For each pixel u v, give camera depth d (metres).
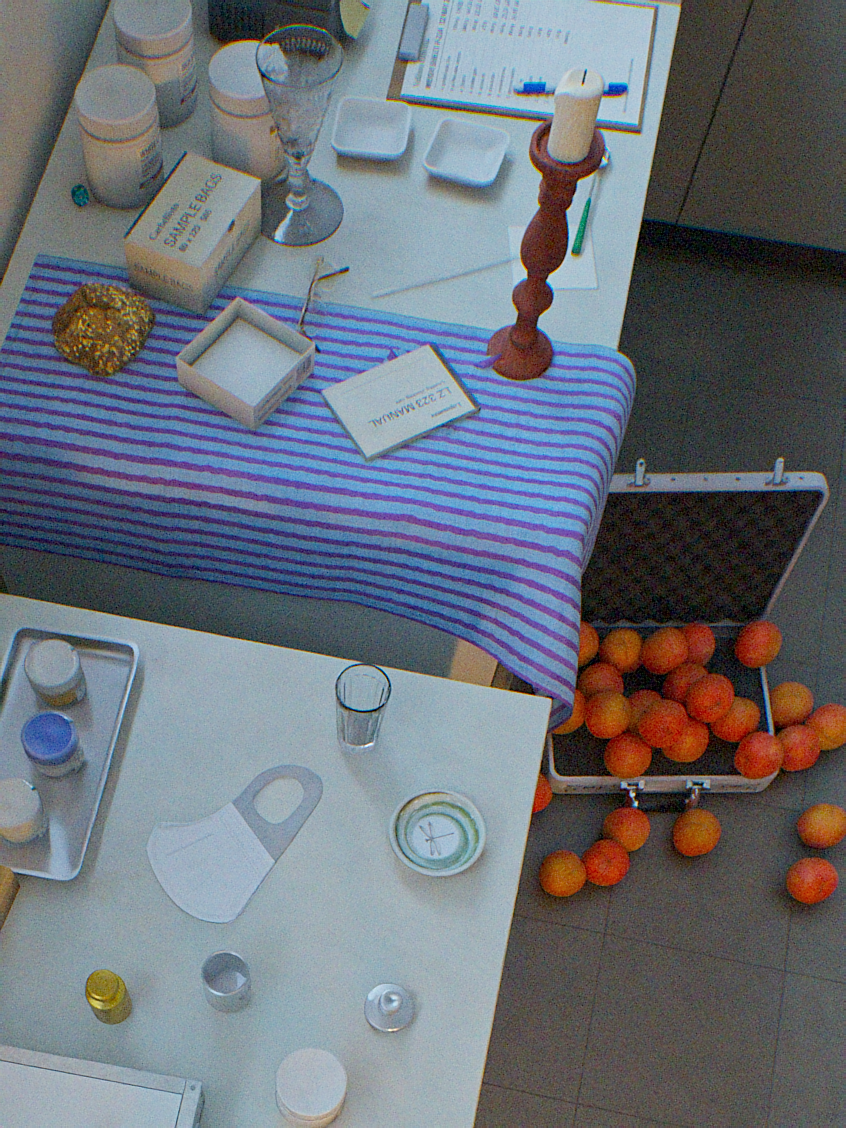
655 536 1.973
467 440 1.249
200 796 1.132
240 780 1.136
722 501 1.903
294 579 1.338
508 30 1.425
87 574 1.472
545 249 1.140
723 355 2.420
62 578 1.492
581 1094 1.966
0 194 1.318
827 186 2.251
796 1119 1.949
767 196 2.294
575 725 2.054
